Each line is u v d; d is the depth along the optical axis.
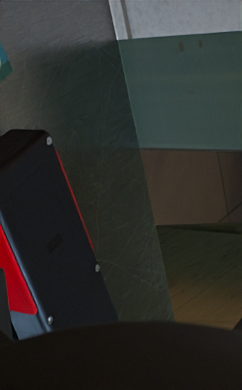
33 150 0.431
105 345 0.070
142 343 0.070
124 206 0.548
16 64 0.464
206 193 2.426
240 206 2.585
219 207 2.487
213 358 0.067
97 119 0.522
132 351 0.068
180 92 0.529
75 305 0.466
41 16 0.478
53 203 0.446
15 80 0.464
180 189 2.318
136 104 0.553
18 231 0.426
